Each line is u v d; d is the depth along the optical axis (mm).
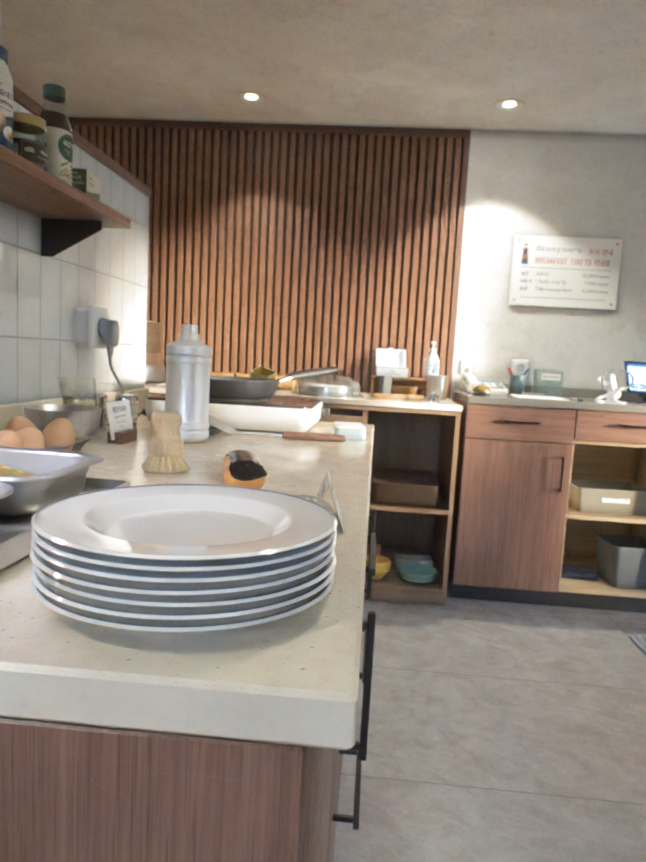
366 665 748
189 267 3353
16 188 937
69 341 1286
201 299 3367
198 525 446
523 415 2766
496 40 2295
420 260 3278
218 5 2166
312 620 409
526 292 3225
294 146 3248
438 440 3324
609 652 2461
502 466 2796
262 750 326
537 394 3049
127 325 1576
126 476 831
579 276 3197
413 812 1524
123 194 1502
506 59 2432
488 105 2868
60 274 1233
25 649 349
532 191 3186
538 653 2417
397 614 2716
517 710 2005
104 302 1437
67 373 1286
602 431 2748
